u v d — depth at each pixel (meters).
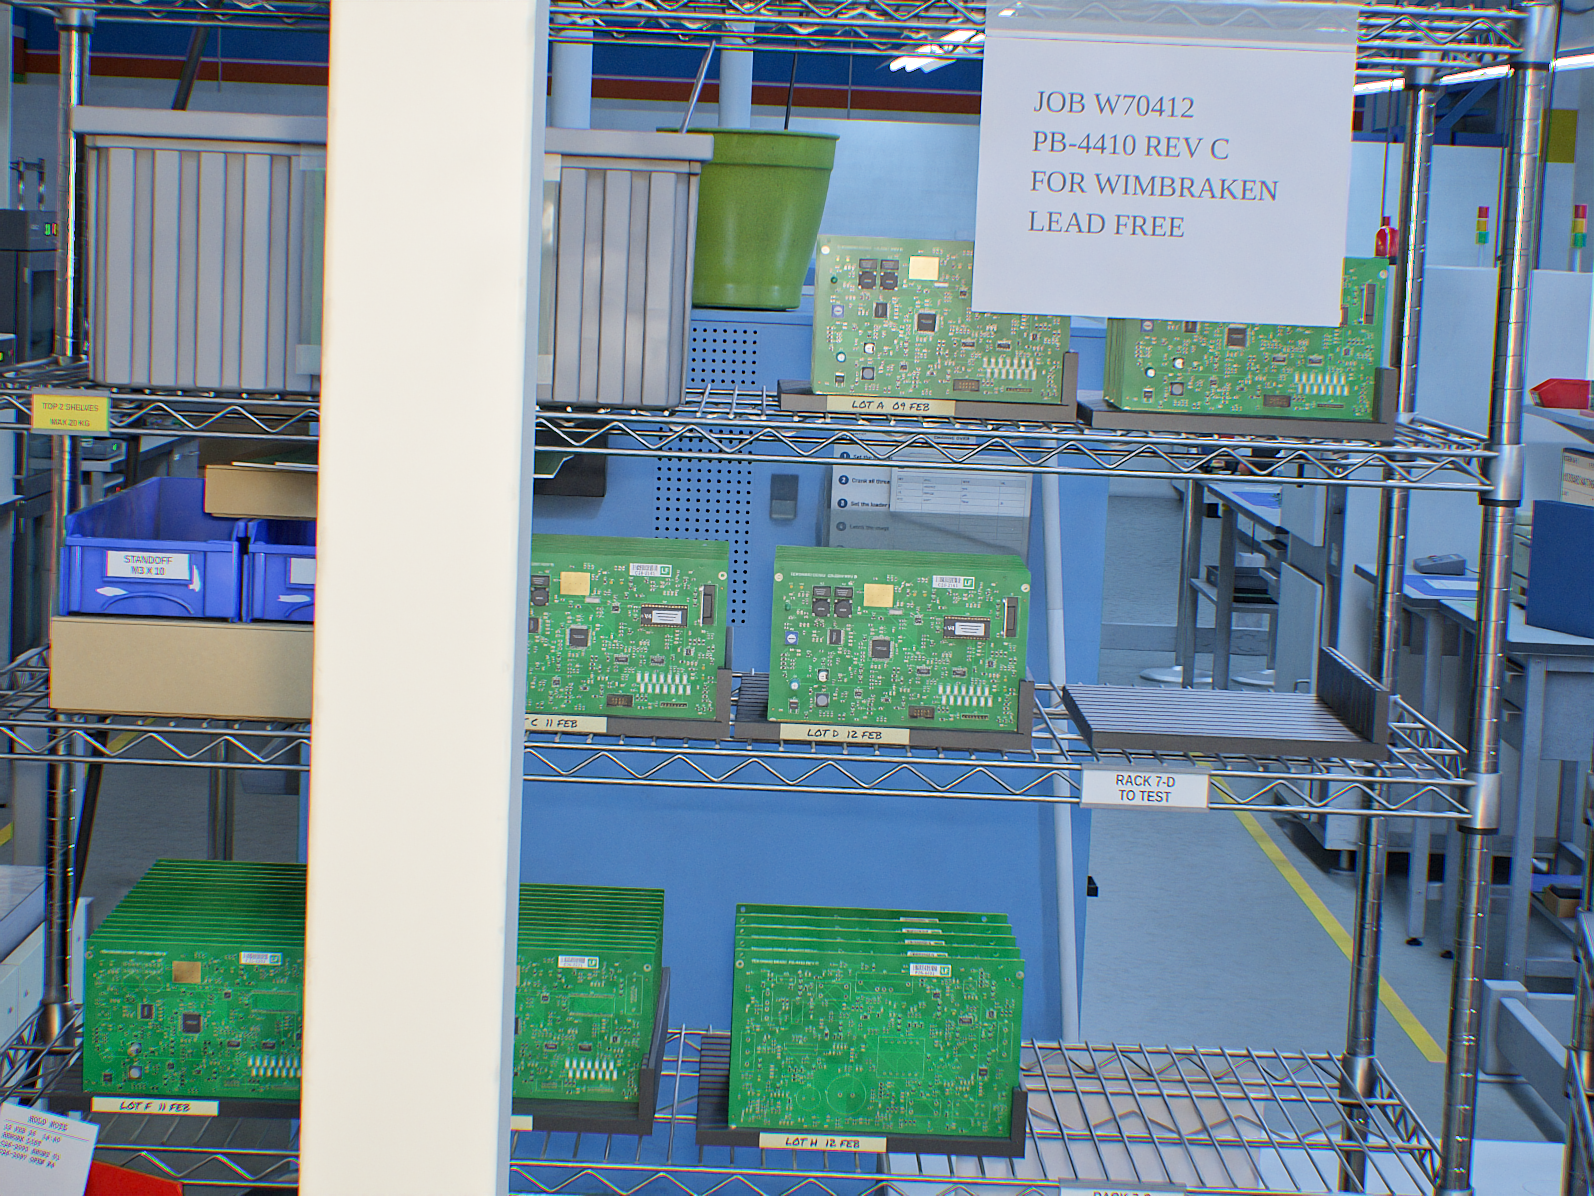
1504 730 7.908
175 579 2.601
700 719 2.617
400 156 0.900
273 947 2.690
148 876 2.945
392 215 0.902
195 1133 6.410
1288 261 2.542
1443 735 2.803
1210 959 8.338
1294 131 2.531
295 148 2.526
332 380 0.907
